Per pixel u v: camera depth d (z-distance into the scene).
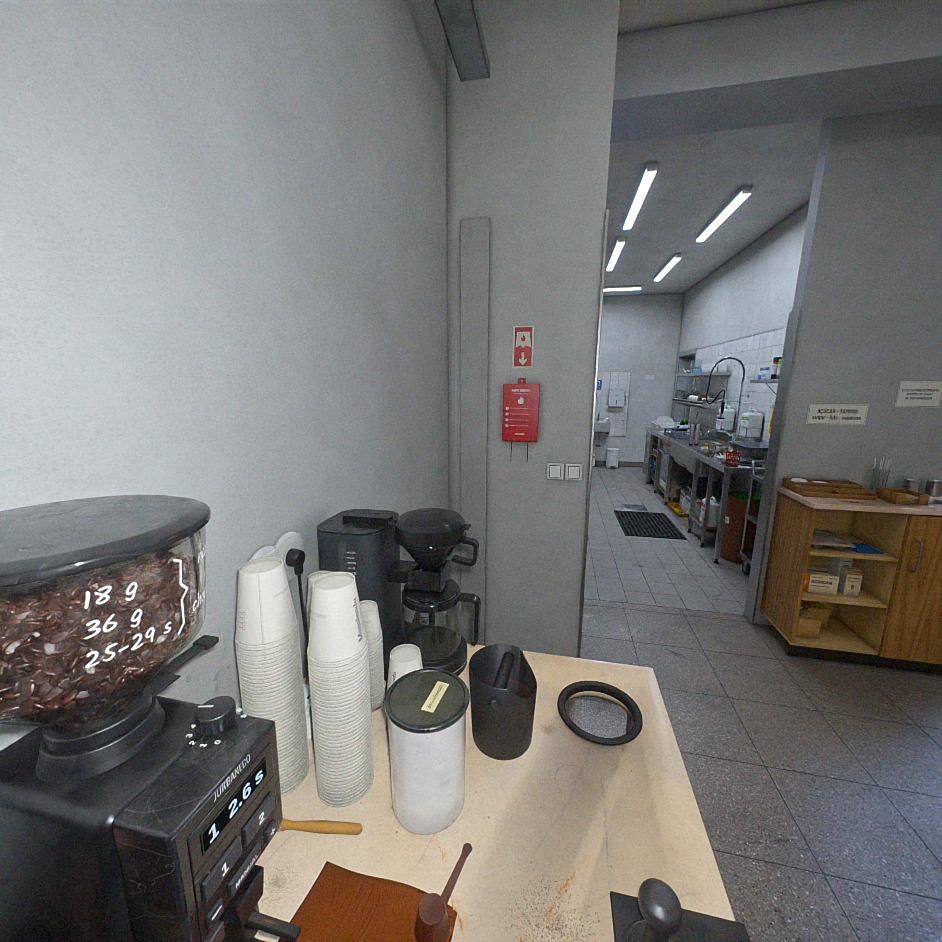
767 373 3.887
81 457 0.501
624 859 0.596
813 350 2.480
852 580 2.404
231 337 0.716
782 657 2.502
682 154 2.993
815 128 2.704
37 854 0.350
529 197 1.869
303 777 0.710
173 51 0.596
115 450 0.539
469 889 0.560
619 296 7.674
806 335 2.472
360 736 0.662
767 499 2.704
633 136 2.319
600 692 0.925
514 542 2.197
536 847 0.610
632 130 2.265
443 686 0.662
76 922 0.351
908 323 2.368
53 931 0.360
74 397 0.492
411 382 1.580
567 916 0.533
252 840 0.401
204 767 0.374
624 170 3.212
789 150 2.951
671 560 3.856
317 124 0.932
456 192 1.924
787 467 2.626
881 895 1.355
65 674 0.314
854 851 1.477
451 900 0.548
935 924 1.289
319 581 0.643
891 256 2.326
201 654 0.686
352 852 0.602
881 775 1.762
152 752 0.388
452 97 1.854
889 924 1.285
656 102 2.044
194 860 0.338
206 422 0.673
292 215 0.860
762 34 1.875
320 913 0.529
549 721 0.833
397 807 0.635
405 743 0.596
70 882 0.345
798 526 2.425
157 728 0.410
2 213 0.425
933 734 1.972
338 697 0.627
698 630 2.764
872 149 2.256
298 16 0.856
